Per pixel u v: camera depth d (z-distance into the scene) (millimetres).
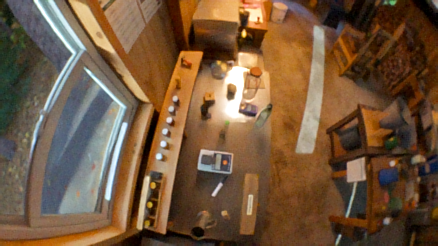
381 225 649
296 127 1851
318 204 1449
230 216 718
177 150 710
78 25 274
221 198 758
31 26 1079
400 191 733
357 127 1341
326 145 1739
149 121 692
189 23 1009
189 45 1112
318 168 1628
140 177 792
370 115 1027
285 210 1460
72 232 263
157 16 731
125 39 526
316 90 2077
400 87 1757
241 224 657
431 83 1039
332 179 1555
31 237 111
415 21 1083
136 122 666
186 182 794
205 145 876
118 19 448
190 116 948
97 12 271
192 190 777
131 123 654
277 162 1687
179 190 776
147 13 626
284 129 1845
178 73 889
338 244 1179
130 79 529
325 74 2210
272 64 2266
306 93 2054
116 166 555
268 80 1049
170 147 716
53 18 202
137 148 618
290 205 1479
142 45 665
